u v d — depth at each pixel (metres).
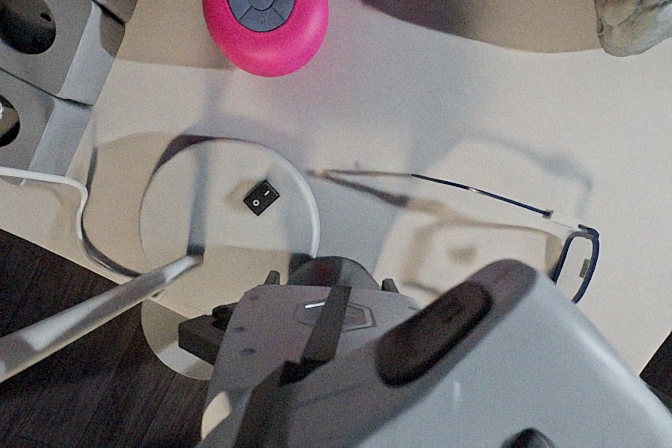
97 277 1.123
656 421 0.091
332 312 0.178
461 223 0.343
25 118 0.296
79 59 0.293
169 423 1.182
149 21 0.323
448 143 0.334
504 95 0.329
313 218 0.327
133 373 1.161
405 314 0.200
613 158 0.335
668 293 0.350
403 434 0.078
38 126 0.296
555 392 0.085
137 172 0.340
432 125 0.332
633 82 0.327
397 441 0.077
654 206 0.340
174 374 1.161
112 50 0.320
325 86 0.329
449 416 0.080
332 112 0.331
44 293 1.131
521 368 0.083
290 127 0.333
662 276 0.348
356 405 0.085
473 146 0.334
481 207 0.341
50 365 1.159
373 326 0.182
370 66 0.326
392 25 0.322
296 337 0.165
